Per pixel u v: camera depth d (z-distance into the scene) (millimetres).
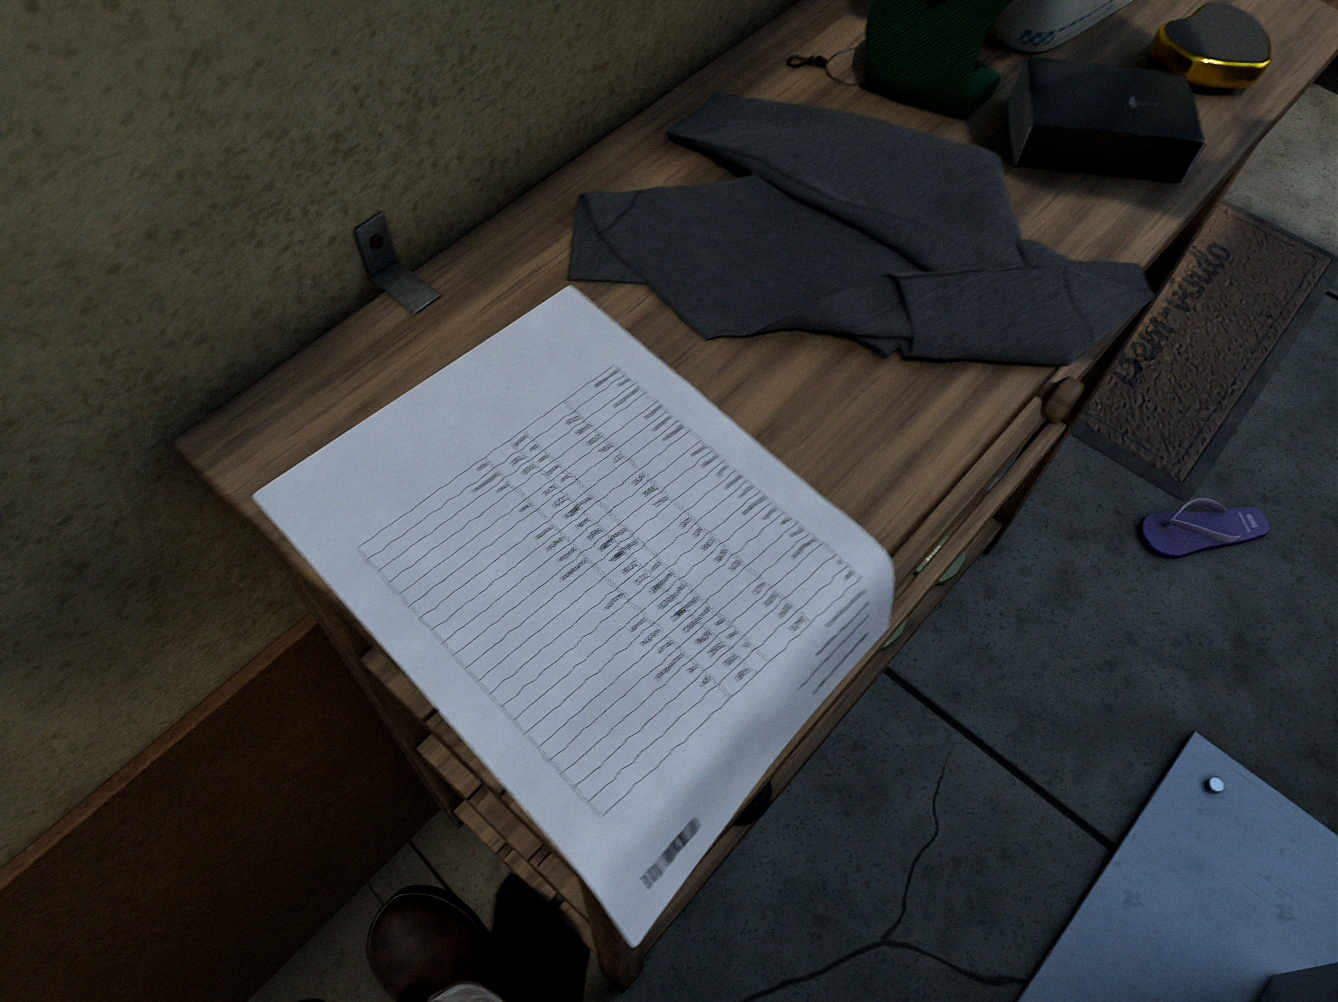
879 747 1269
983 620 1363
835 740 1271
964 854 1205
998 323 553
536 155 629
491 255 592
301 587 654
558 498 508
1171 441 1511
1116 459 1502
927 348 550
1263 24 733
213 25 418
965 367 561
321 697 813
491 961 1089
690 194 605
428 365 550
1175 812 1226
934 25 625
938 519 819
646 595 482
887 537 504
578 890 872
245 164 470
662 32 652
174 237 465
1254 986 1129
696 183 629
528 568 488
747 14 715
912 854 1203
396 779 1044
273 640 732
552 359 554
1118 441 1510
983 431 539
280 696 763
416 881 1170
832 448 530
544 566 489
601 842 421
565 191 622
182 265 477
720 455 525
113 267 450
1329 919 1169
